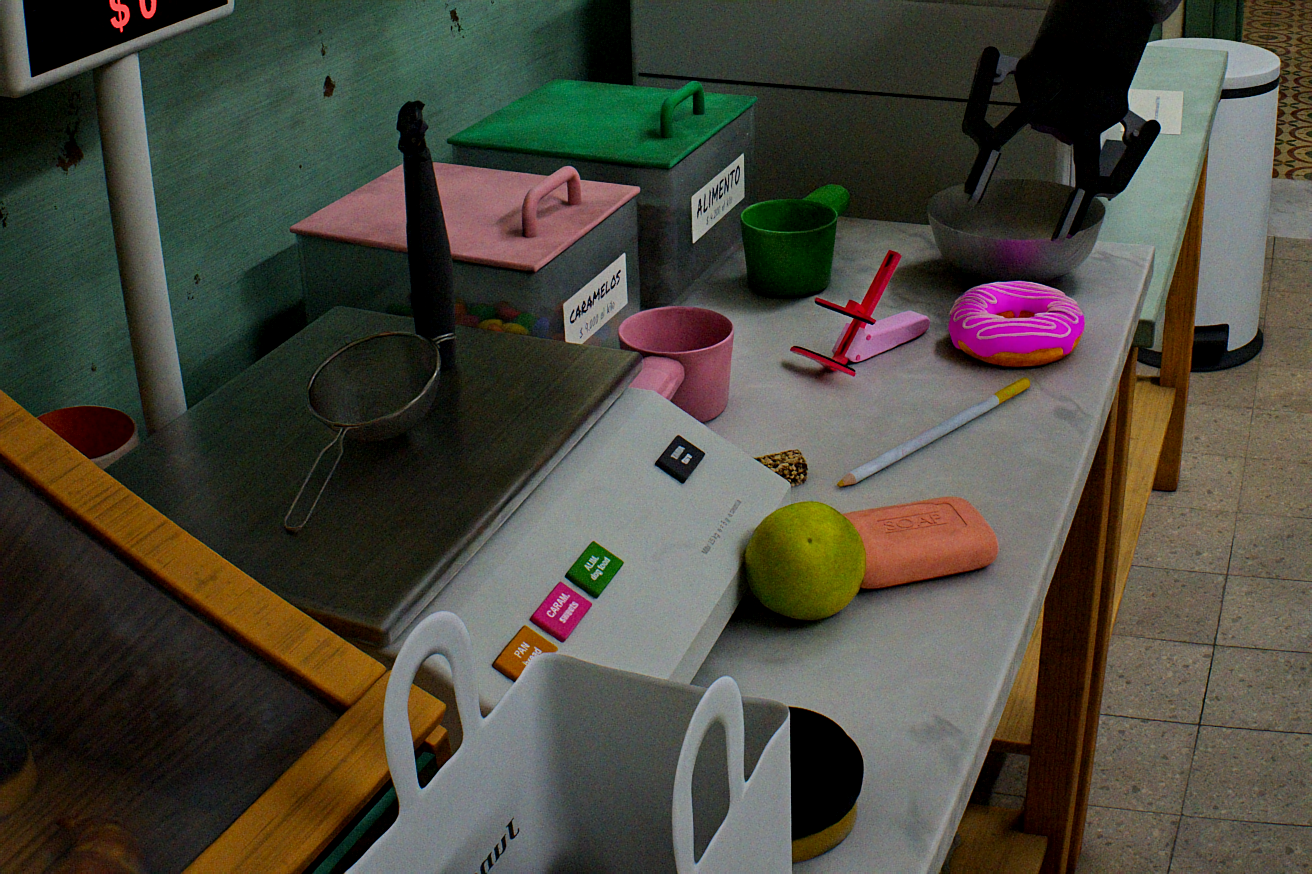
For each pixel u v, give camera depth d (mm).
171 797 622
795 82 1556
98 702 622
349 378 850
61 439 598
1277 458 2656
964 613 835
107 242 977
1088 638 1411
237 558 693
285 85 1169
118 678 611
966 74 1498
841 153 1556
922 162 1531
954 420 1052
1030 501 956
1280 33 5748
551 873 587
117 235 831
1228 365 3031
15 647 636
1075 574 1400
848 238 1418
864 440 1043
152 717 610
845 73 1537
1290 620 2156
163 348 848
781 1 1543
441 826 499
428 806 491
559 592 735
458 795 512
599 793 585
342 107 1245
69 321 940
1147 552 2381
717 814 568
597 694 572
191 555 573
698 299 1284
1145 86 2263
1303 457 2652
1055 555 915
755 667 788
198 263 1072
